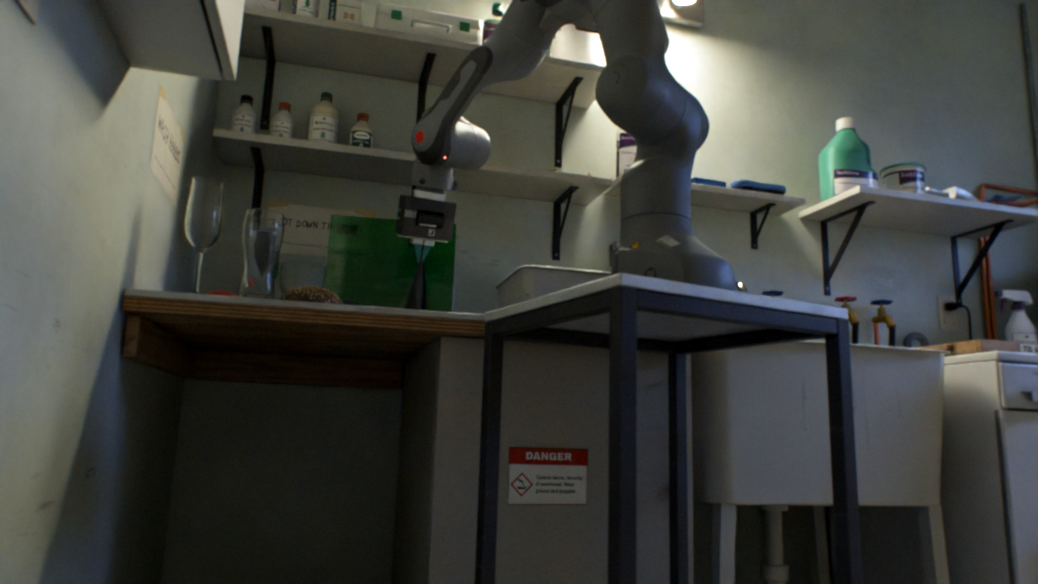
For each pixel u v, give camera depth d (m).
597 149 2.132
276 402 1.782
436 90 2.034
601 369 1.378
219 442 1.733
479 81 1.418
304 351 1.687
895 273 2.333
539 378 1.343
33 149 0.781
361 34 1.782
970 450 1.597
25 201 0.772
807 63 2.389
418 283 1.627
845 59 2.433
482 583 1.095
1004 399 1.533
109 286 1.088
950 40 2.572
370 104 1.977
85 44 0.909
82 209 0.946
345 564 1.758
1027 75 2.640
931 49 2.541
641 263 1.070
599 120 2.151
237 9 1.101
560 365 1.358
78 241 0.941
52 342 0.880
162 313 1.169
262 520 1.728
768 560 1.662
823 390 1.502
